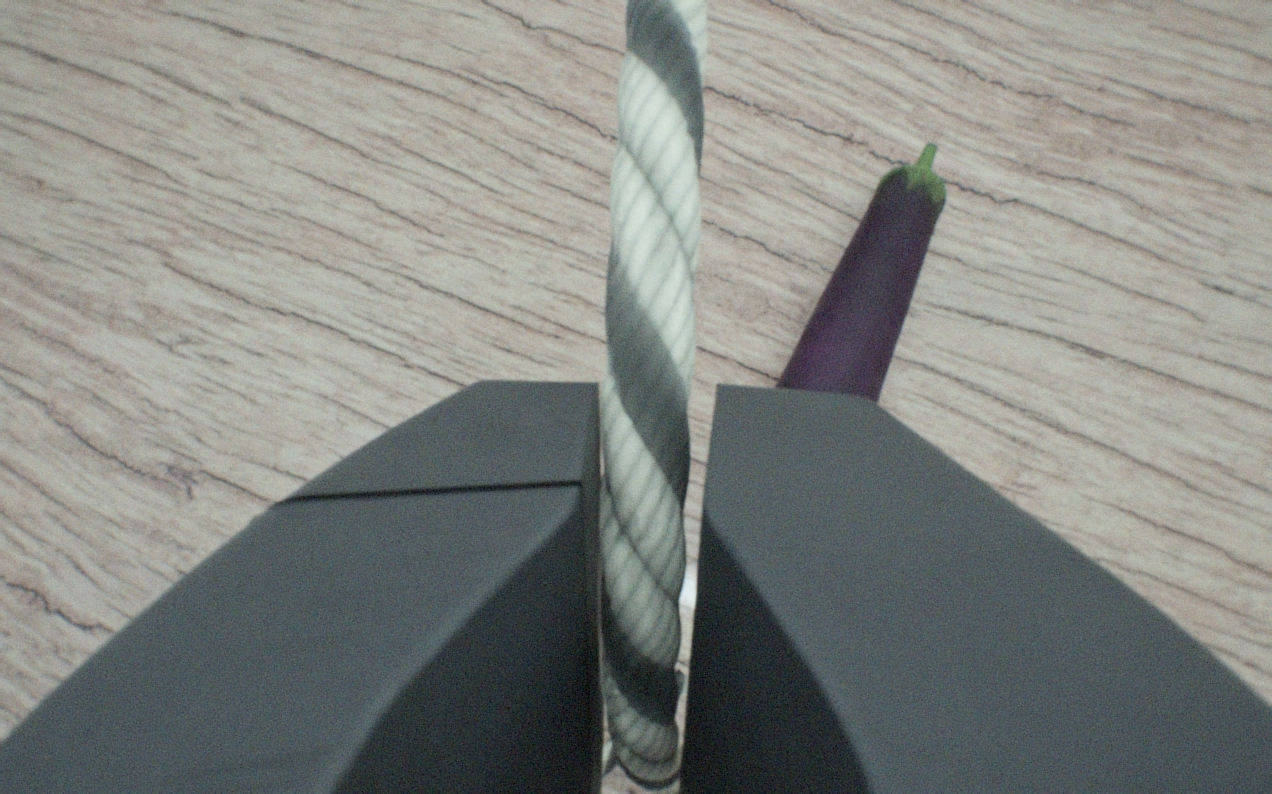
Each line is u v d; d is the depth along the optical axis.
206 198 0.442
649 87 0.081
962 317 0.400
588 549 0.072
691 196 0.079
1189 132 0.423
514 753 0.059
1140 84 0.433
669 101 0.081
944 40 0.448
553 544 0.055
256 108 0.457
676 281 0.078
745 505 0.058
